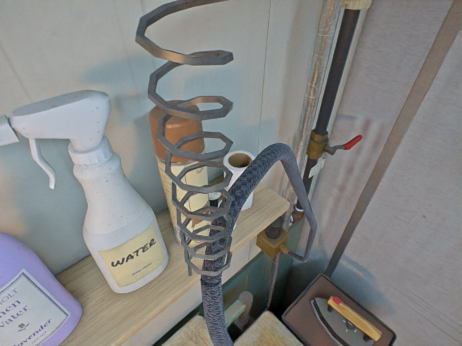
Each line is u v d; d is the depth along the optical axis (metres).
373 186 0.854
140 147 0.403
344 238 1.057
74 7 0.265
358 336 0.850
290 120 0.665
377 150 0.792
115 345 0.345
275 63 0.516
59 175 0.340
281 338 0.875
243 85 0.487
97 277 0.408
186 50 0.373
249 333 0.888
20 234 0.344
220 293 0.150
